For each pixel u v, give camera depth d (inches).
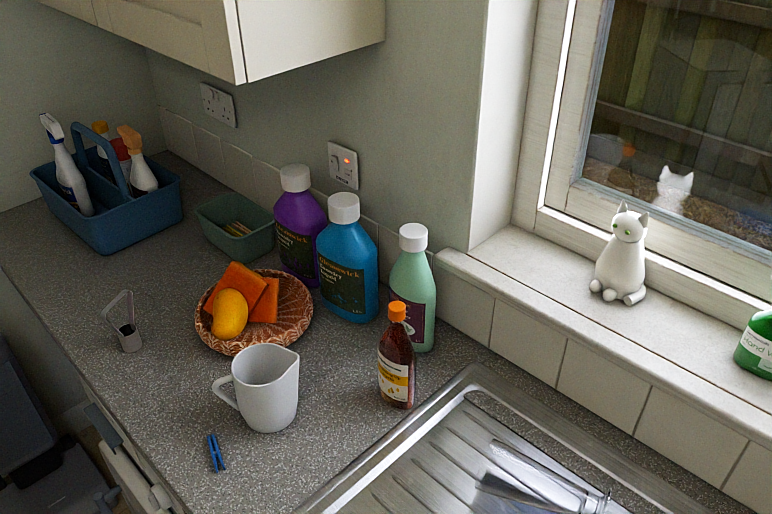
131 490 46.71
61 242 58.11
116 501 73.18
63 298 51.17
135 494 46.29
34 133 62.34
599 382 39.19
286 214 48.94
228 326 43.43
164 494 41.26
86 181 63.77
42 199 64.93
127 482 47.07
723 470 34.90
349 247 44.47
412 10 37.11
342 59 43.85
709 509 34.65
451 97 37.98
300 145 52.85
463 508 35.42
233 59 32.15
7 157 61.33
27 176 63.65
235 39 31.72
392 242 48.95
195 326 46.48
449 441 39.34
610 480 36.59
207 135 64.75
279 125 53.89
